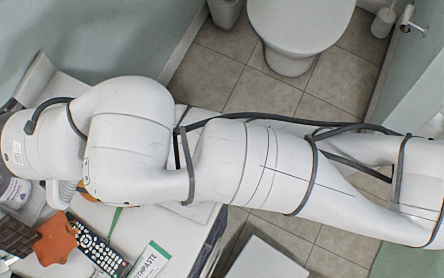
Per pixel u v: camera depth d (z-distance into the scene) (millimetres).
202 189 345
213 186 347
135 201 337
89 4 1151
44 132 383
